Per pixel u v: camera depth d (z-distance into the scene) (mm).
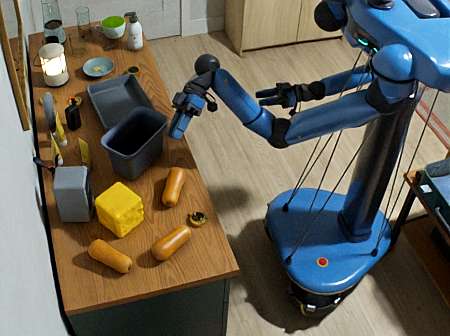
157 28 3768
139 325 1620
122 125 1744
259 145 3145
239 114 1690
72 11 3456
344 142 3194
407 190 2953
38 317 1026
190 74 3571
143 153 1726
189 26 3826
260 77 3581
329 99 3459
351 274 2251
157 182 1756
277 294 2480
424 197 2282
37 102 2001
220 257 1570
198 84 1597
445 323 2381
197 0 3715
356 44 1623
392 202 2890
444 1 1639
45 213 1742
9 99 1355
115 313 1527
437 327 2367
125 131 1763
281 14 3559
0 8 1270
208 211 1685
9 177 1092
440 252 2464
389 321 2391
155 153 1804
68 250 1556
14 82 1435
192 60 3678
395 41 1483
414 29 1497
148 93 2058
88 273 1507
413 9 1595
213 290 1607
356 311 2426
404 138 1844
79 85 2078
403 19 1531
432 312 2423
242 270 2564
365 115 1563
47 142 1858
